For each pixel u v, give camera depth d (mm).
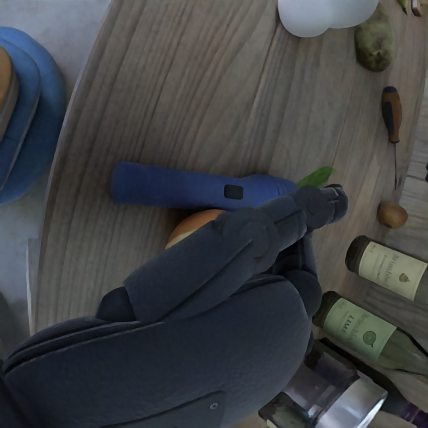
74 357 59
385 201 492
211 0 201
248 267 91
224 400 74
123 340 65
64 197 186
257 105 261
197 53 211
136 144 207
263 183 246
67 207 190
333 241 410
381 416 478
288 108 284
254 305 82
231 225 94
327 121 327
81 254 205
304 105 297
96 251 212
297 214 109
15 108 434
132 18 173
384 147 436
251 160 276
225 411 79
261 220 99
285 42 257
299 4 205
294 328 86
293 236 108
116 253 222
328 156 346
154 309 73
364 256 418
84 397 55
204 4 199
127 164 187
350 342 373
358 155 389
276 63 259
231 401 78
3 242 846
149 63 193
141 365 63
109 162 199
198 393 69
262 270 95
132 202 193
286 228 105
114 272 226
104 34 166
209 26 209
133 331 68
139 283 79
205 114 233
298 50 270
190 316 75
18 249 886
